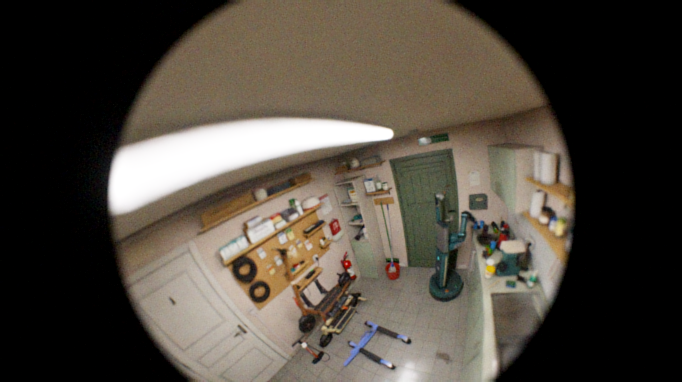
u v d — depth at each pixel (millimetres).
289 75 158
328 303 1695
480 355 489
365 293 2467
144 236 581
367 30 100
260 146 277
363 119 552
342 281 1982
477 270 1190
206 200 1057
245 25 57
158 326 486
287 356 1391
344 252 2602
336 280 2377
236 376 826
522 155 667
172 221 799
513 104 435
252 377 953
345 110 392
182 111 109
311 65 150
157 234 677
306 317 1427
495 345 440
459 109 583
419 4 59
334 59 149
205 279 962
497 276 899
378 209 2664
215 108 149
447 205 1934
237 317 1116
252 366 1018
